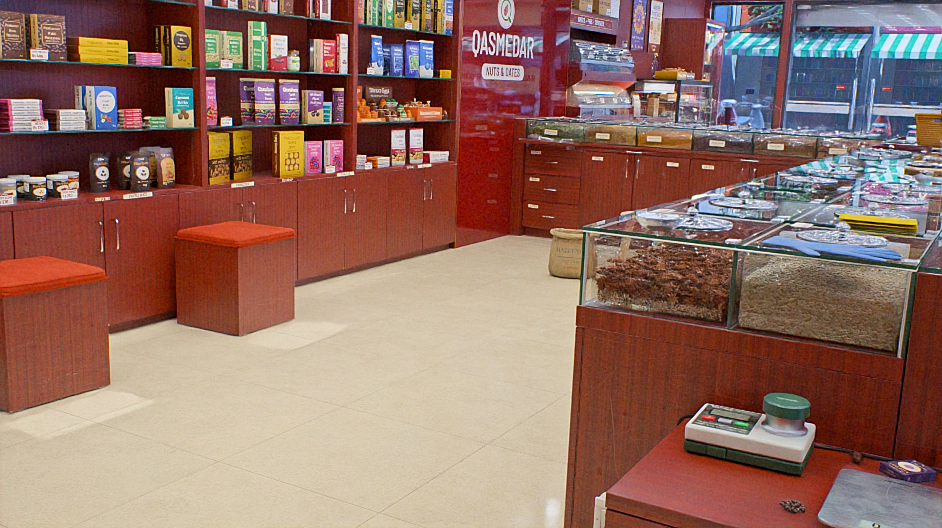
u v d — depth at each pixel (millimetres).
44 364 3321
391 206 6001
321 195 5378
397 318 4735
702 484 1435
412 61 6049
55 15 3857
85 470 2814
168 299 4488
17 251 3771
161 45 4374
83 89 4059
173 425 3195
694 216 1976
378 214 5889
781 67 11866
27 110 3789
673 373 1751
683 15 11553
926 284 1506
